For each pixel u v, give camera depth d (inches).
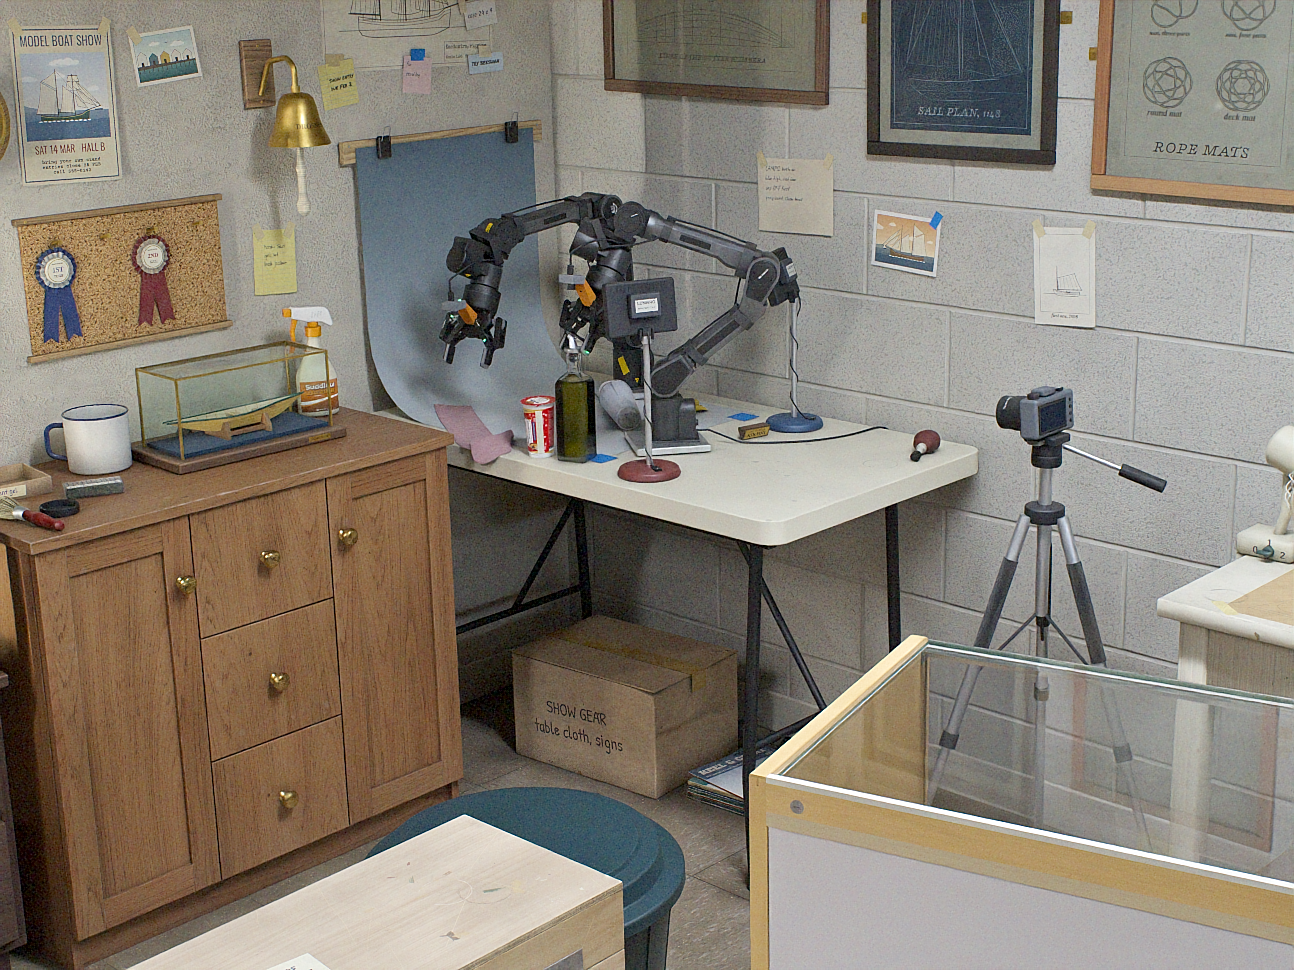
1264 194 127.11
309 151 154.79
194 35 145.44
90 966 133.79
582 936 85.45
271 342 155.35
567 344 144.79
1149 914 69.48
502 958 81.82
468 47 164.72
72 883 130.24
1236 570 117.21
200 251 148.52
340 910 84.92
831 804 74.80
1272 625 108.06
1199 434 134.93
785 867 76.71
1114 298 137.30
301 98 145.82
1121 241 135.94
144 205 144.15
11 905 128.52
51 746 128.09
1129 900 69.63
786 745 78.84
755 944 78.28
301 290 156.59
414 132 162.16
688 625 175.01
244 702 137.94
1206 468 135.14
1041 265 140.80
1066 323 140.23
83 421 136.72
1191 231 132.07
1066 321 140.20
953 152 143.26
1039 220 140.10
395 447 143.63
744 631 170.18
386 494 144.50
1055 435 126.92
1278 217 127.54
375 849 111.46
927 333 149.33
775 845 76.67
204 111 147.19
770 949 78.08
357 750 146.48
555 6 169.88
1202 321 132.93
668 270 167.32
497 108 168.33
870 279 152.08
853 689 84.44
